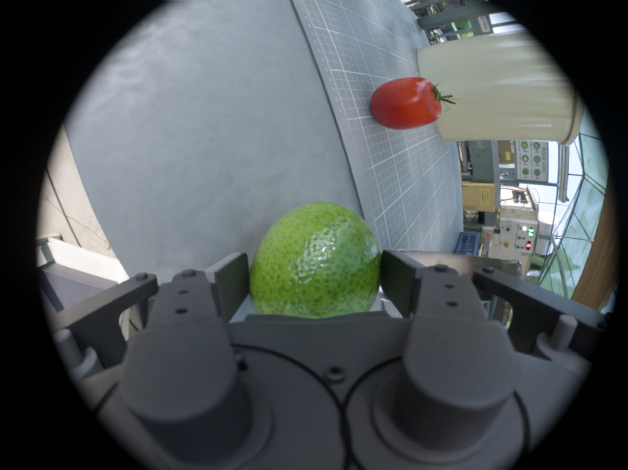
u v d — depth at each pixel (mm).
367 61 179
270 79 111
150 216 77
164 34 54
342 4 138
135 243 73
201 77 79
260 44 98
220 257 107
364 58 174
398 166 239
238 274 91
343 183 174
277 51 108
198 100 83
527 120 224
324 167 156
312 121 142
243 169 111
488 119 278
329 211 95
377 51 192
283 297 81
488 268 60
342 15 141
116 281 443
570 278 2799
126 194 67
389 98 153
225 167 103
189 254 94
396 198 240
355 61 164
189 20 59
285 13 101
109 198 60
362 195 190
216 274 69
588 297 309
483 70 217
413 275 74
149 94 62
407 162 258
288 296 80
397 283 88
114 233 64
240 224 114
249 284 97
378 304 242
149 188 75
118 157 60
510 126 261
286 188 134
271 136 120
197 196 94
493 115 264
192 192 92
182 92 75
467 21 7013
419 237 310
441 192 394
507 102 225
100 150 52
